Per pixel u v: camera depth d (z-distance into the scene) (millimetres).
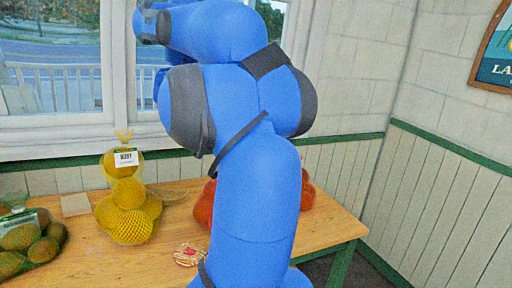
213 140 334
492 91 1245
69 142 1018
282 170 308
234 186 314
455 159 1415
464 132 1374
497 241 1261
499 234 1252
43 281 675
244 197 310
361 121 1681
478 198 1316
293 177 319
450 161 1440
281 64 395
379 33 1491
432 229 1545
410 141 1652
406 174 1688
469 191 1358
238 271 341
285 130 387
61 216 892
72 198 947
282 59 401
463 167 1378
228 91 336
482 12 1263
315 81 1406
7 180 959
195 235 912
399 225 1747
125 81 1053
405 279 1708
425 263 1585
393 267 1793
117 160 794
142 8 595
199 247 848
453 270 1437
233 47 379
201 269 379
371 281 1805
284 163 310
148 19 544
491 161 1249
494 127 1248
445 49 1427
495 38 1216
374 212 1921
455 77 1394
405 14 1525
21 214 699
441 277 1496
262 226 317
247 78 351
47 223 748
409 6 1517
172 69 341
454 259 1430
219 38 374
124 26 981
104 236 847
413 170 1645
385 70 1613
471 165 1341
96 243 814
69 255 753
